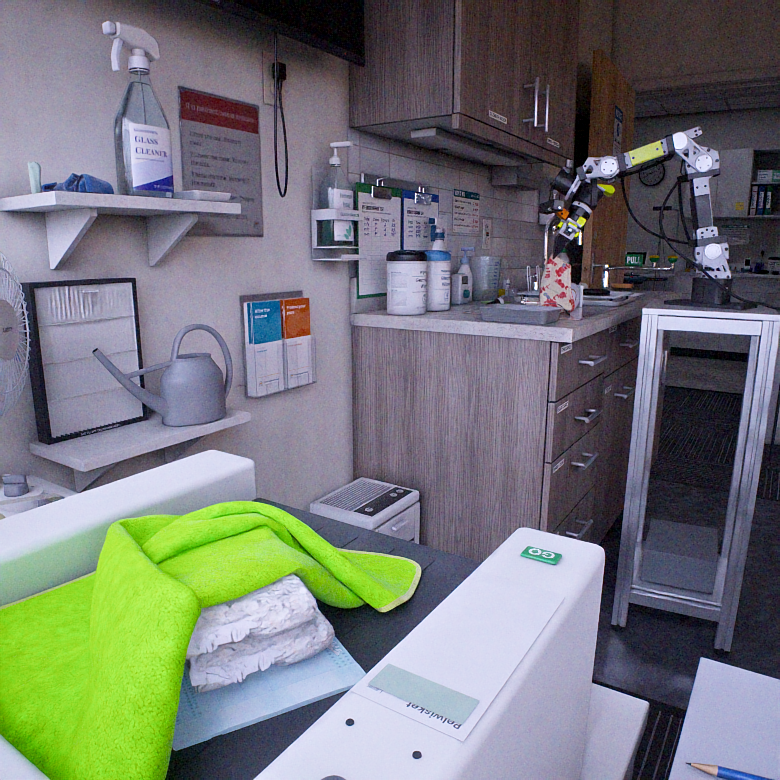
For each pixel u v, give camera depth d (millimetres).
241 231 1372
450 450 1661
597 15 3308
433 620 301
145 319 1196
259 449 1512
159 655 243
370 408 1782
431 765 214
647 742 1363
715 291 1600
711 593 1691
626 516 1700
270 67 1369
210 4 1069
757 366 1477
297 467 1642
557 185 1680
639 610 1886
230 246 1353
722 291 1597
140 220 1157
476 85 1521
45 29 958
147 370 1085
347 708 242
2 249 954
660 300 1828
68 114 1012
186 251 1256
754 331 1466
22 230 976
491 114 1610
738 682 475
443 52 1457
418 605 378
